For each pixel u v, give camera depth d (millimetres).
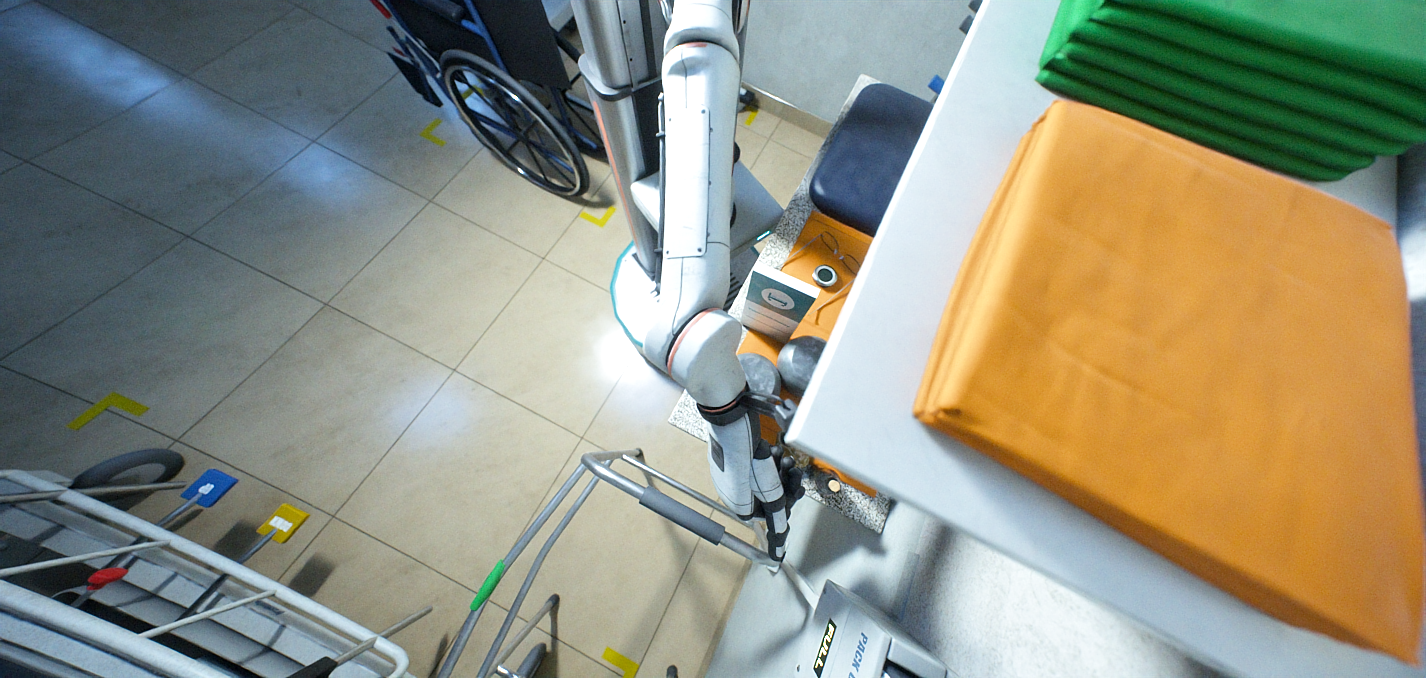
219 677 758
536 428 1473
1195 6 229
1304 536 163
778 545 452
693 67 345
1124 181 216
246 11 1929
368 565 1297
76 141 1653
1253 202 219
